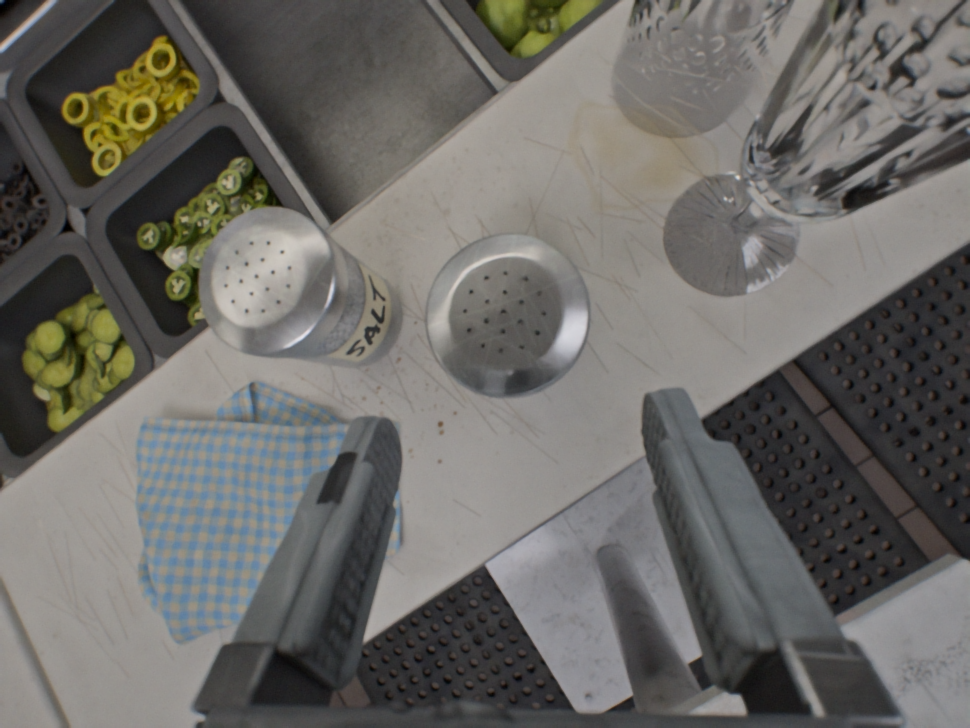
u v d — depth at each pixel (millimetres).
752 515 84
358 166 448
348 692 1191
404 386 260
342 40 459
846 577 1007
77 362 366
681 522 99
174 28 336
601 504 1090
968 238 218
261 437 250
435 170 265
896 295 1024
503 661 1119
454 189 262
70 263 355
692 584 96
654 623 702
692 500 89
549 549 1104
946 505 984
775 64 237
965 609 233
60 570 291
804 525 1037
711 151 240
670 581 1054
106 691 280
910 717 234
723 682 81
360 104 451
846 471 1019
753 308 231
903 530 994
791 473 1038
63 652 286
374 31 454
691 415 108
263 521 245
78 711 282
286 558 94
